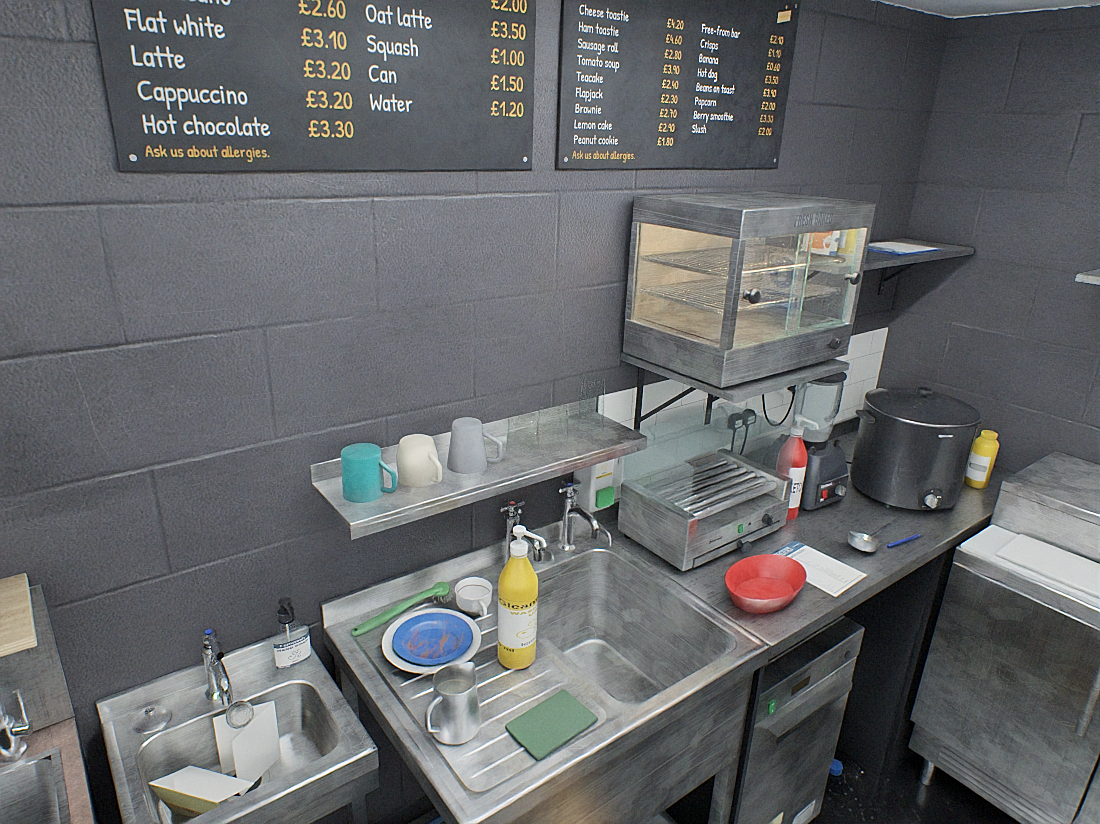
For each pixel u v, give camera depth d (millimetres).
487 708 1402
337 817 1815
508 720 1375
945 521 2136
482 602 1619
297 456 1452
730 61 1810
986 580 1986
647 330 1781
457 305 1567
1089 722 1825
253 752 1379
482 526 1807
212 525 1390
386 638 1549
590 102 1598
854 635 1923
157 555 1345
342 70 1267
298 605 1559
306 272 1350
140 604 1354
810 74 2023
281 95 1221
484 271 1582
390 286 1460
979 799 2305
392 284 1461
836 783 2345
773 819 1999
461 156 1452
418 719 1370
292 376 1395
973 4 2118
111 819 1452
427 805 2001
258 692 1452
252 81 1188
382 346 1490
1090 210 2149
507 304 1645
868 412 2218
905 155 2434
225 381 1322
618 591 1929
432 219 1470
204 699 1430
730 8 1757
